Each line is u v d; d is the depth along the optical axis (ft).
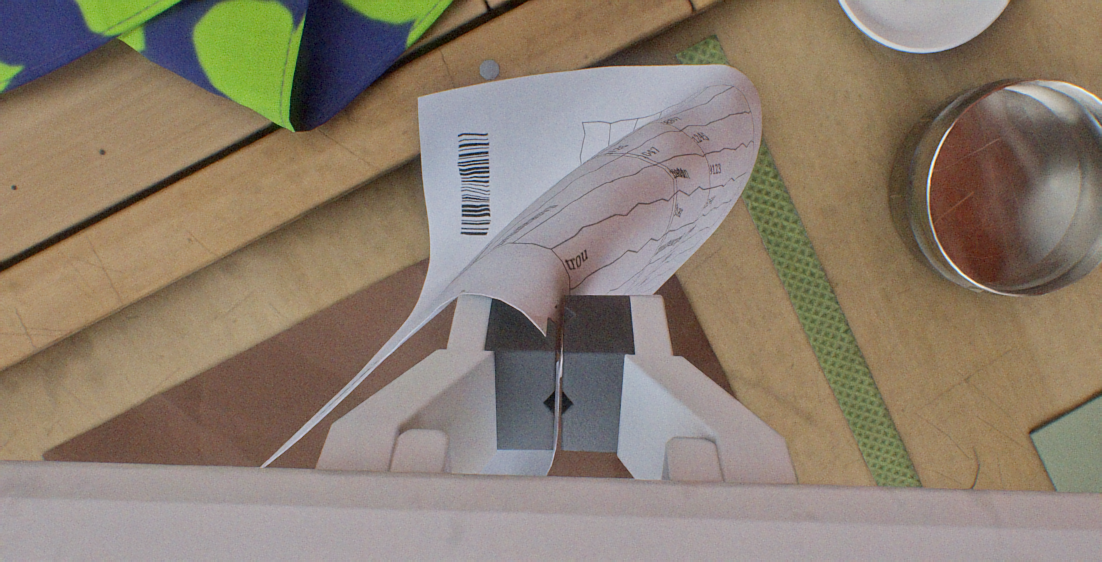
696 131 0.651
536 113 0.823
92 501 0.247
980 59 0.902
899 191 0.884
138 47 0.737
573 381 0.372
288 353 0.894
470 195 0.862
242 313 0.888
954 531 0.242
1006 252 0.928
